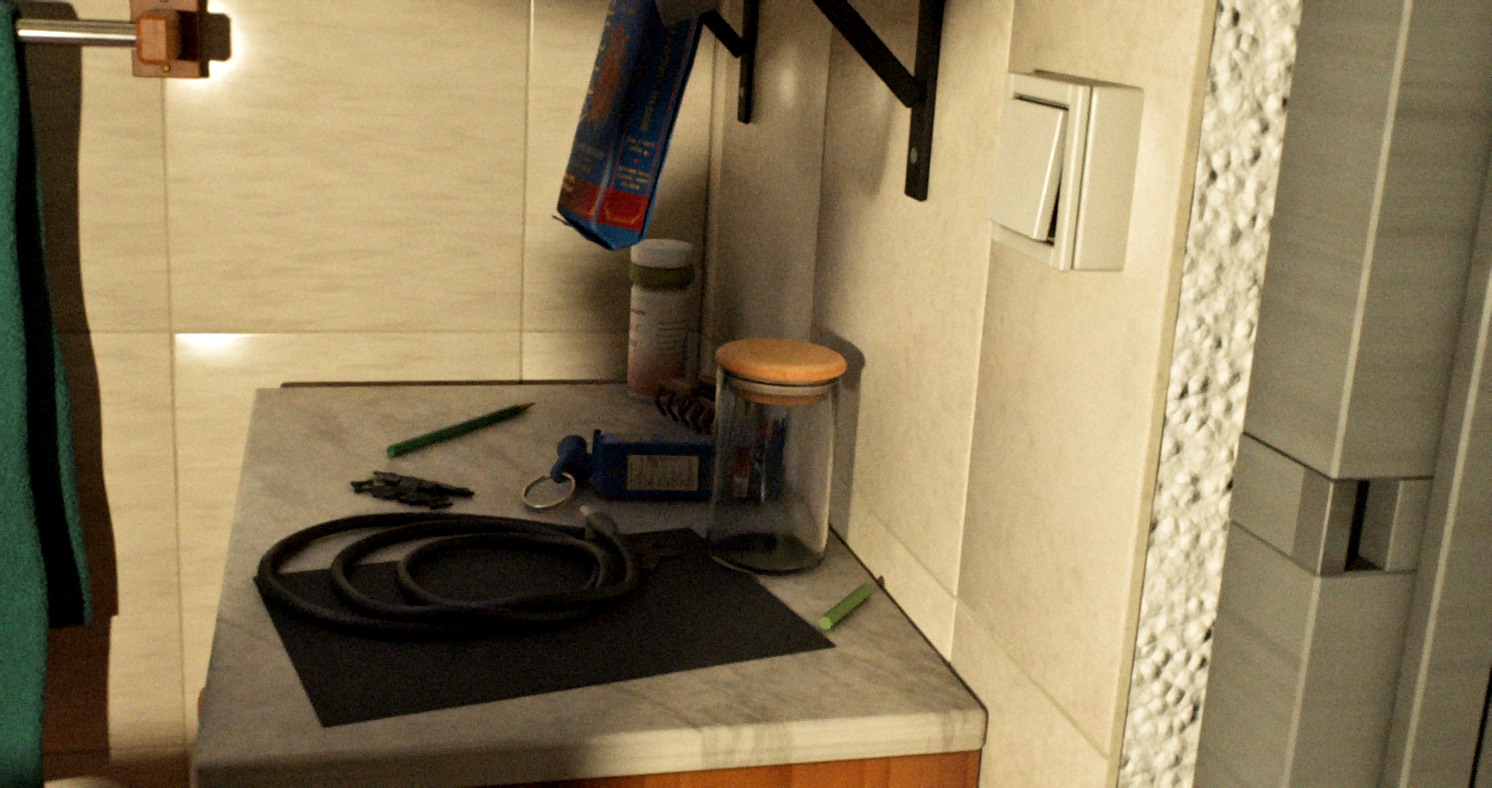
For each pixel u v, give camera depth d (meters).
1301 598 0.529
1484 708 0.553
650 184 0.554
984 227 0.694
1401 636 0.536
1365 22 0.494
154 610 1.182
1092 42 0.594
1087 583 0.602
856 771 0.684
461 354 1.189
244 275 1.136
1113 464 0.581
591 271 1.197
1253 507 0.557
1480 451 0.509
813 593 0.806
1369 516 0.535
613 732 0.650
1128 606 0.574
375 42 1.117
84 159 1.090
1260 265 0.552
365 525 0.855
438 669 0.696
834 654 0.736
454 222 1.163
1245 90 0.533
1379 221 0.492
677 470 0.924
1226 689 0.575
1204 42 0.524
